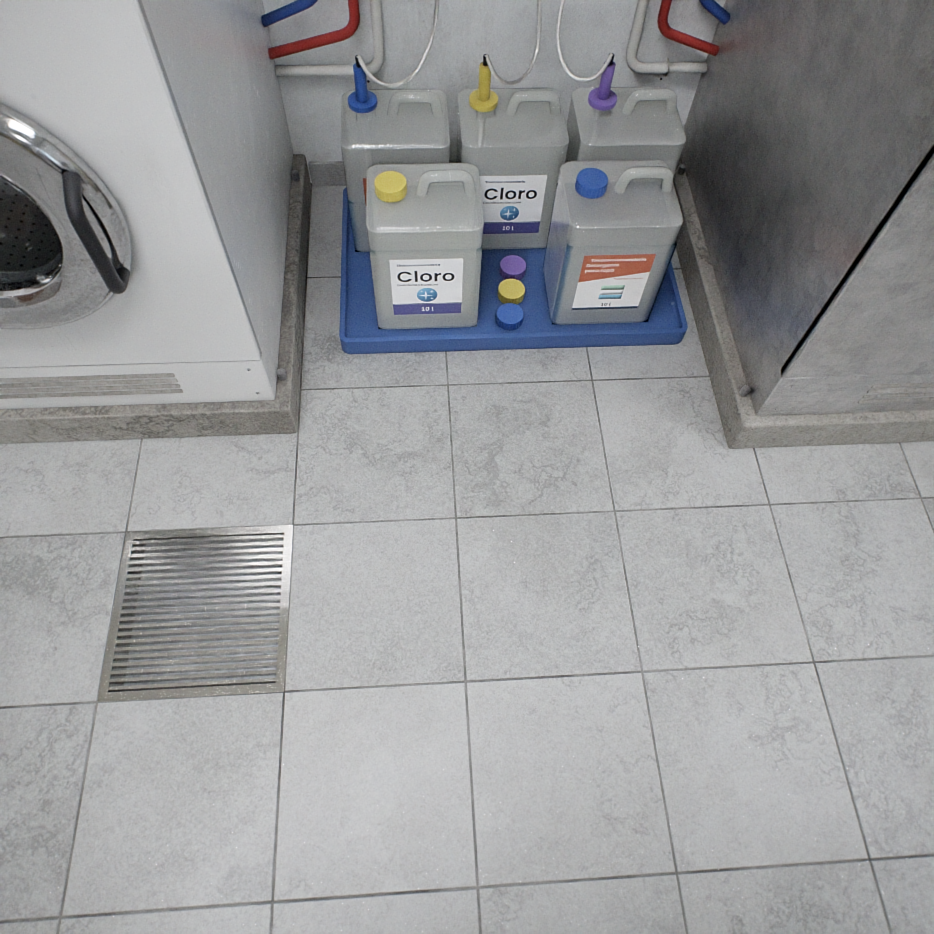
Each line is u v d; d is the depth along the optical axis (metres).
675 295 1.775
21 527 1.494
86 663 1.370
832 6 1.218
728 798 1.296
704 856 1.252
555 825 1.267
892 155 1.081
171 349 1.369
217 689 1.356
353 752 1.312
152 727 1.321
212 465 1.574
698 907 1.216
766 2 1.441
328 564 1.477
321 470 1.577
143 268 1.187
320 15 1.605
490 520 1.534
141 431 1.568
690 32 1.689
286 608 1.432
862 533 1.547
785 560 1.514
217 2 1.192
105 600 1.428
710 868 1.244
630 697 1.373
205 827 1.248
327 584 1.457
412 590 1.457
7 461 1.563
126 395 1.489
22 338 1.317
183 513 1.519
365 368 1.706
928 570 1.512
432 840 1.250
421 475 1.579
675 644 1.423
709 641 1.428
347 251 1.823
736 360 1.626
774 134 1.429
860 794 1.306
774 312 1.456
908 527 1.557
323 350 1.726
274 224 1.602
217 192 1.147
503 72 1.745
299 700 1.351
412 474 1.579
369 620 1.426
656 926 1.202
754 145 1.514
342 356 1.720
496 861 1.238
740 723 1.357
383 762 1.306
